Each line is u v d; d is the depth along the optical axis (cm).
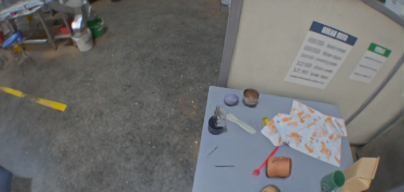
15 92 177.7
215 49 240.9
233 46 83.8
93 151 141.1
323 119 82.0
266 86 102.4
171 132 159.4
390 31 53.5
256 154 73.9
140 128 160.2
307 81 93.2
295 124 82.5
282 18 68.9
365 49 66.9
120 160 138.7
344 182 54.2
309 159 71.4
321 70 85.0
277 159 63.6
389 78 72.6
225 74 98.8
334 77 86.4
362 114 105.3
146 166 137.5
